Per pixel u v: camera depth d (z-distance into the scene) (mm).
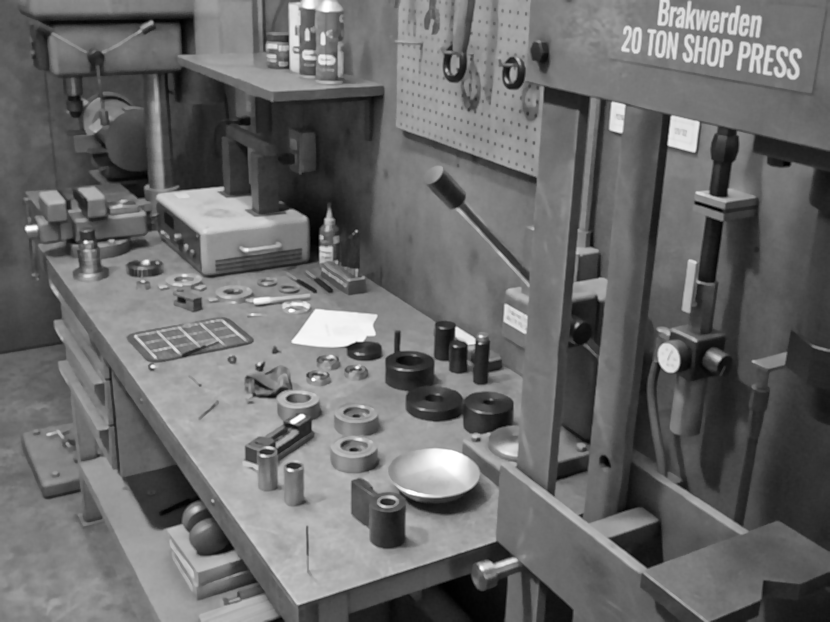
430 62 2126
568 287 1213
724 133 1395
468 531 1502
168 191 3193
